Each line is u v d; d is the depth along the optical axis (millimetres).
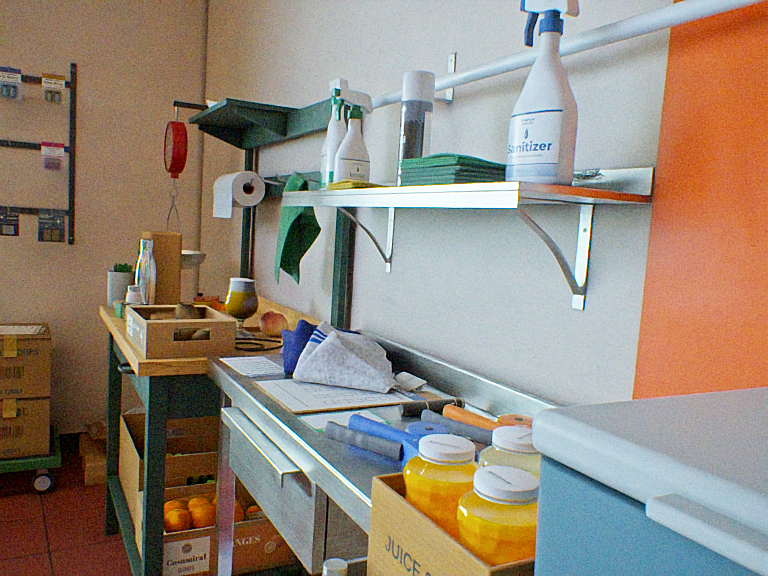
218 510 1574
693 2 776
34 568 2219
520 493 547
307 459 983
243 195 2251
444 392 1352
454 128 1367
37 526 2508
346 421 1110
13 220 2933
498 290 1234
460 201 930
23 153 3034
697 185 856
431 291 1442
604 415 466
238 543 1815
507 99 1215
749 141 794
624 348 970
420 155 1174
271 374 1412
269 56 2450
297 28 2191
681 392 874
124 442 2310
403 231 1553
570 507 442
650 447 400
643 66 944
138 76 3220
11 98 2899
